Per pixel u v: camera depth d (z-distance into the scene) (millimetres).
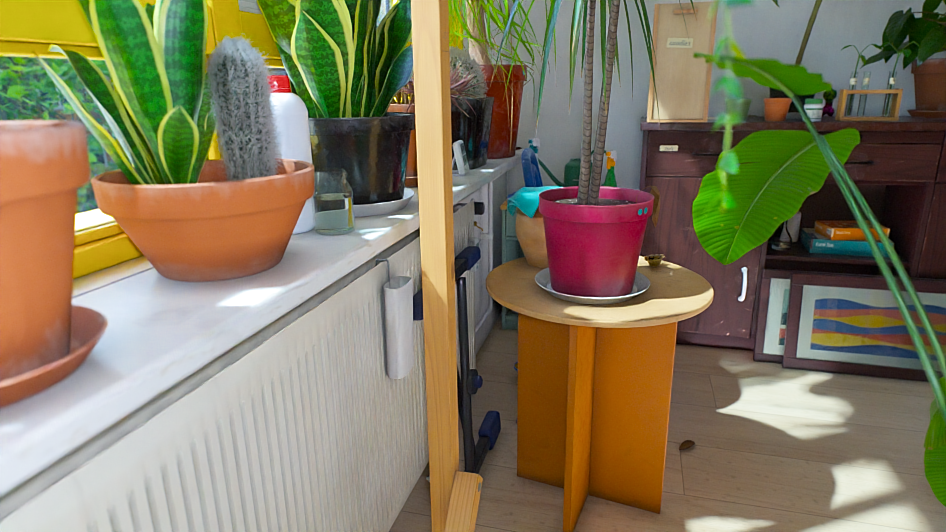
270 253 724
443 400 1033
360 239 885
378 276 1133
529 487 1604
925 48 1987
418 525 1472
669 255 2339
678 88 2130
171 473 640
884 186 2384
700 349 2417
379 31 1088
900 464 1673
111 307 621
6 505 546
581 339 1303
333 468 1005
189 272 687
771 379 2164
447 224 952
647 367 1408
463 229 1678
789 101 2074
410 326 1199
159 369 495
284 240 740
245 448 763
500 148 1833
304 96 1039
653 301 1270
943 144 1995
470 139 1578
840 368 2189
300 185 705
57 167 418
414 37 875
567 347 1482
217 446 710
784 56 2373
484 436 1748
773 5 2336
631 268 1269
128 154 703
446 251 957
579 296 1238
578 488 1443
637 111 2578
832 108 2291
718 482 1611
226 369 727
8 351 425
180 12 654
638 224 1228
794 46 2354
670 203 2284
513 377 2212
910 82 2283
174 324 573
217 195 628
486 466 1696
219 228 653
